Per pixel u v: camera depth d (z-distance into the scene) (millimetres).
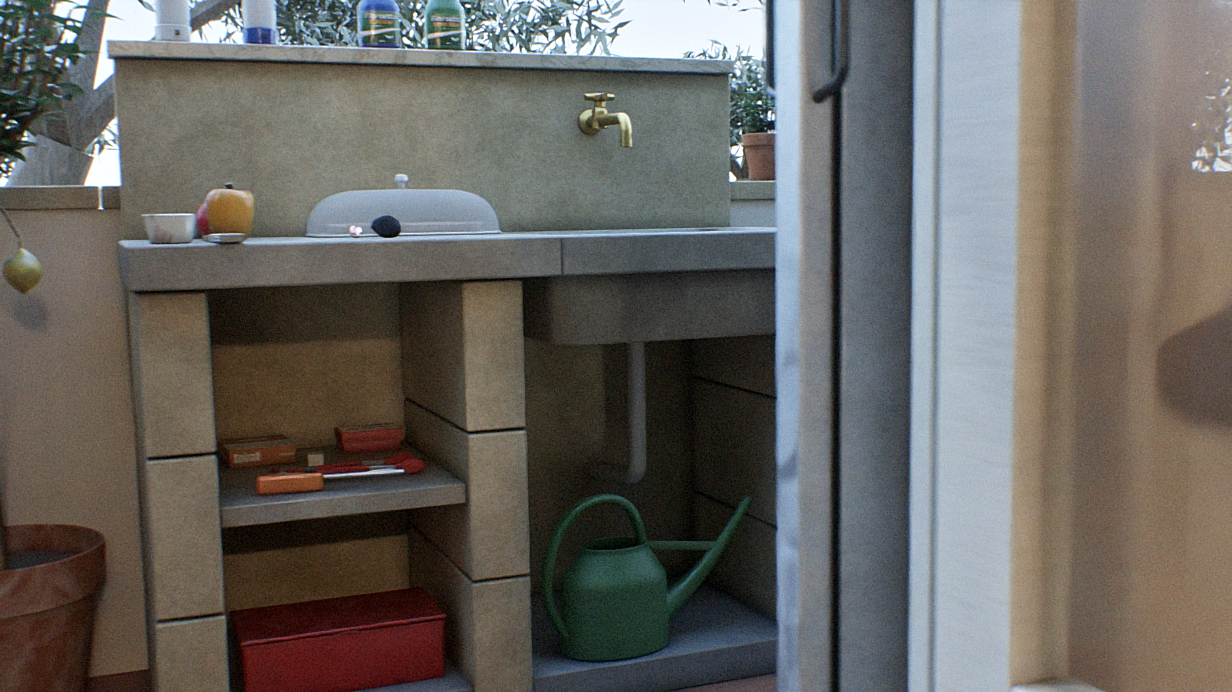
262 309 2529
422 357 2465
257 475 2315
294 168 2526
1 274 2402
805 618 977
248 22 2459
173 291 2005
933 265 857
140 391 2052
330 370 2592
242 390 2530
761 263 2345
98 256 2463
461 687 2254
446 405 2315
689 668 2417
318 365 2582
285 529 2589
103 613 2530
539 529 2800
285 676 2192
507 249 2158
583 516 2837
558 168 2735
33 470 2456
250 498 2127
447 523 2368
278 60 2474
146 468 2021
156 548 2019
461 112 2643
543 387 2771
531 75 2692
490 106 2665
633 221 2813
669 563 2930
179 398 2012
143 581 2553
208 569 2053
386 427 2559
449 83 2627
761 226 3005
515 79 2679
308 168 2536
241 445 2425
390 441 2541
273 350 2545
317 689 2216
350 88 2552
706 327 2392
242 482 2256
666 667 2398
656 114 2809
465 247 2130
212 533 2050
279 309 2542
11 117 2121
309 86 2522
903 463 988
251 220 2214
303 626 2231
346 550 2641
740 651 2456
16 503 2450
